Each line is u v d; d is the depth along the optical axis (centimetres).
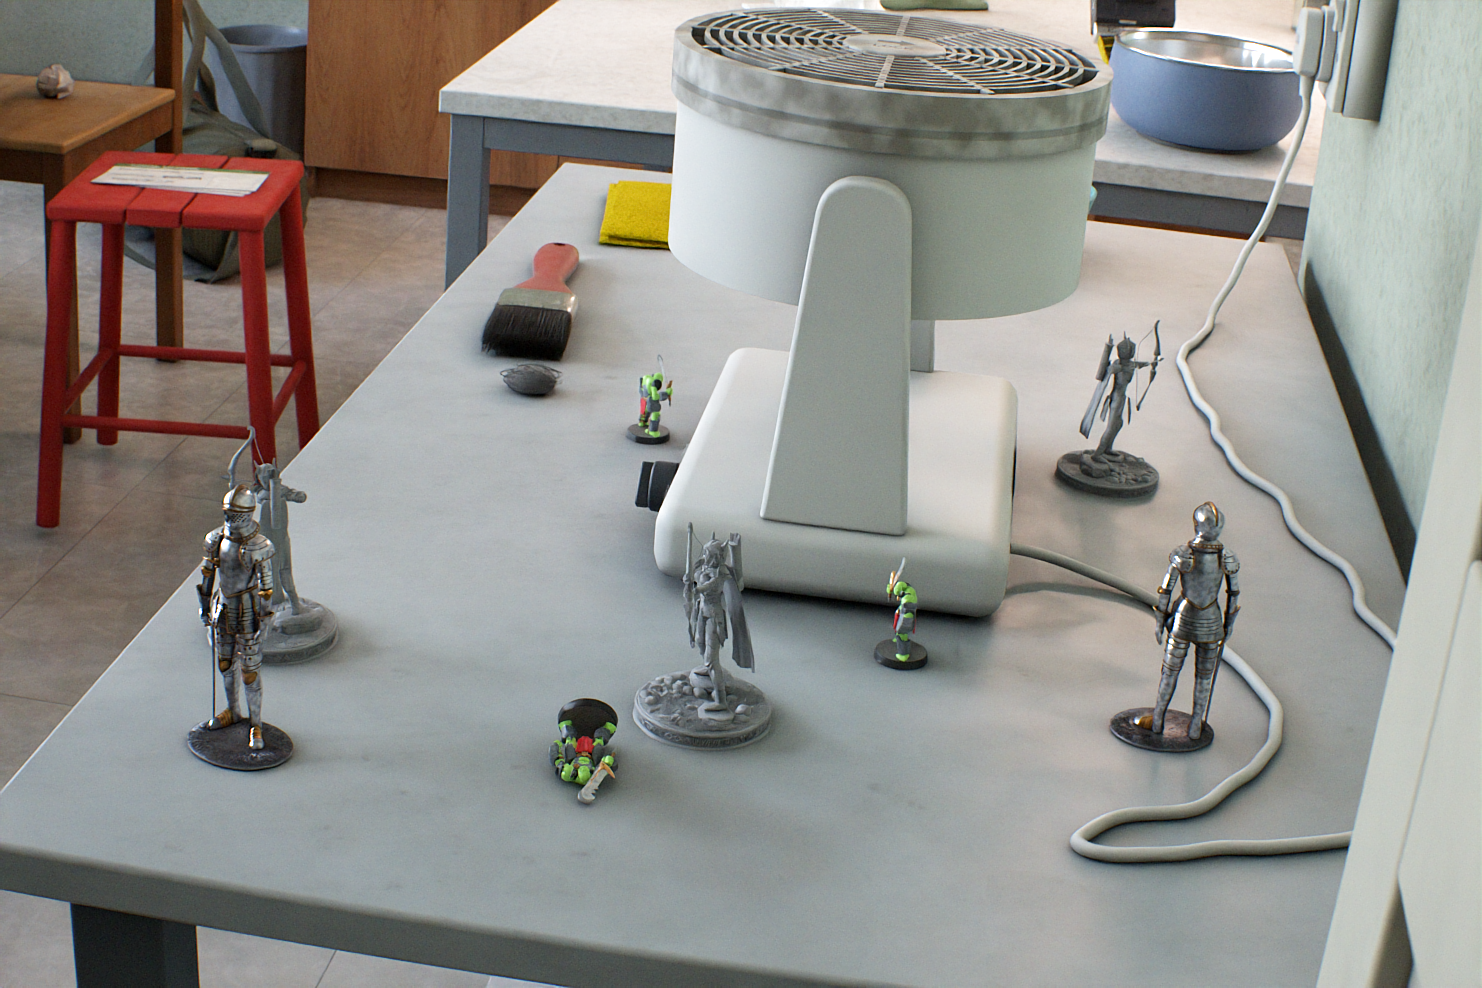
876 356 99.3
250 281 266.0
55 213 262.5
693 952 76.7
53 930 196.7
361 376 342.1
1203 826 87.5
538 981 77.6
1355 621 107.3
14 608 257.3
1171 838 86.5
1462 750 31.8
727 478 107.1
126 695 90.5
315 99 427.5
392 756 87.8
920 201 98.9
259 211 264.2
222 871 78.8
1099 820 86.3
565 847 82.6
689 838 83.9
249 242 264.5
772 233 101.0
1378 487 133.6
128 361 340.5
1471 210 115.6
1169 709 96.2
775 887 81.1
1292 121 216.5
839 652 100.0
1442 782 32.9
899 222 96.9
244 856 79.9
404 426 121.9
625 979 77.0
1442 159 124.7
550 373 128.4
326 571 103.6
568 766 86.8
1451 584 34.3
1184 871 84.2
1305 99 151.6
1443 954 30.9
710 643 91.0
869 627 102.7
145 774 84.7
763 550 103.1
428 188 434.5
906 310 98.4
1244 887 83.3
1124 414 133.2
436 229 422.1
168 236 333.3
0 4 475.9
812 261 98.1
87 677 243.1
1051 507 118.3
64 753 85.5
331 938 78.2
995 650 101.4
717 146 102.1
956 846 84.8
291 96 447.3
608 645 98.8
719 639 91.0
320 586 102.0
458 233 222.7
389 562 105.1
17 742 228.0
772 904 80.0
